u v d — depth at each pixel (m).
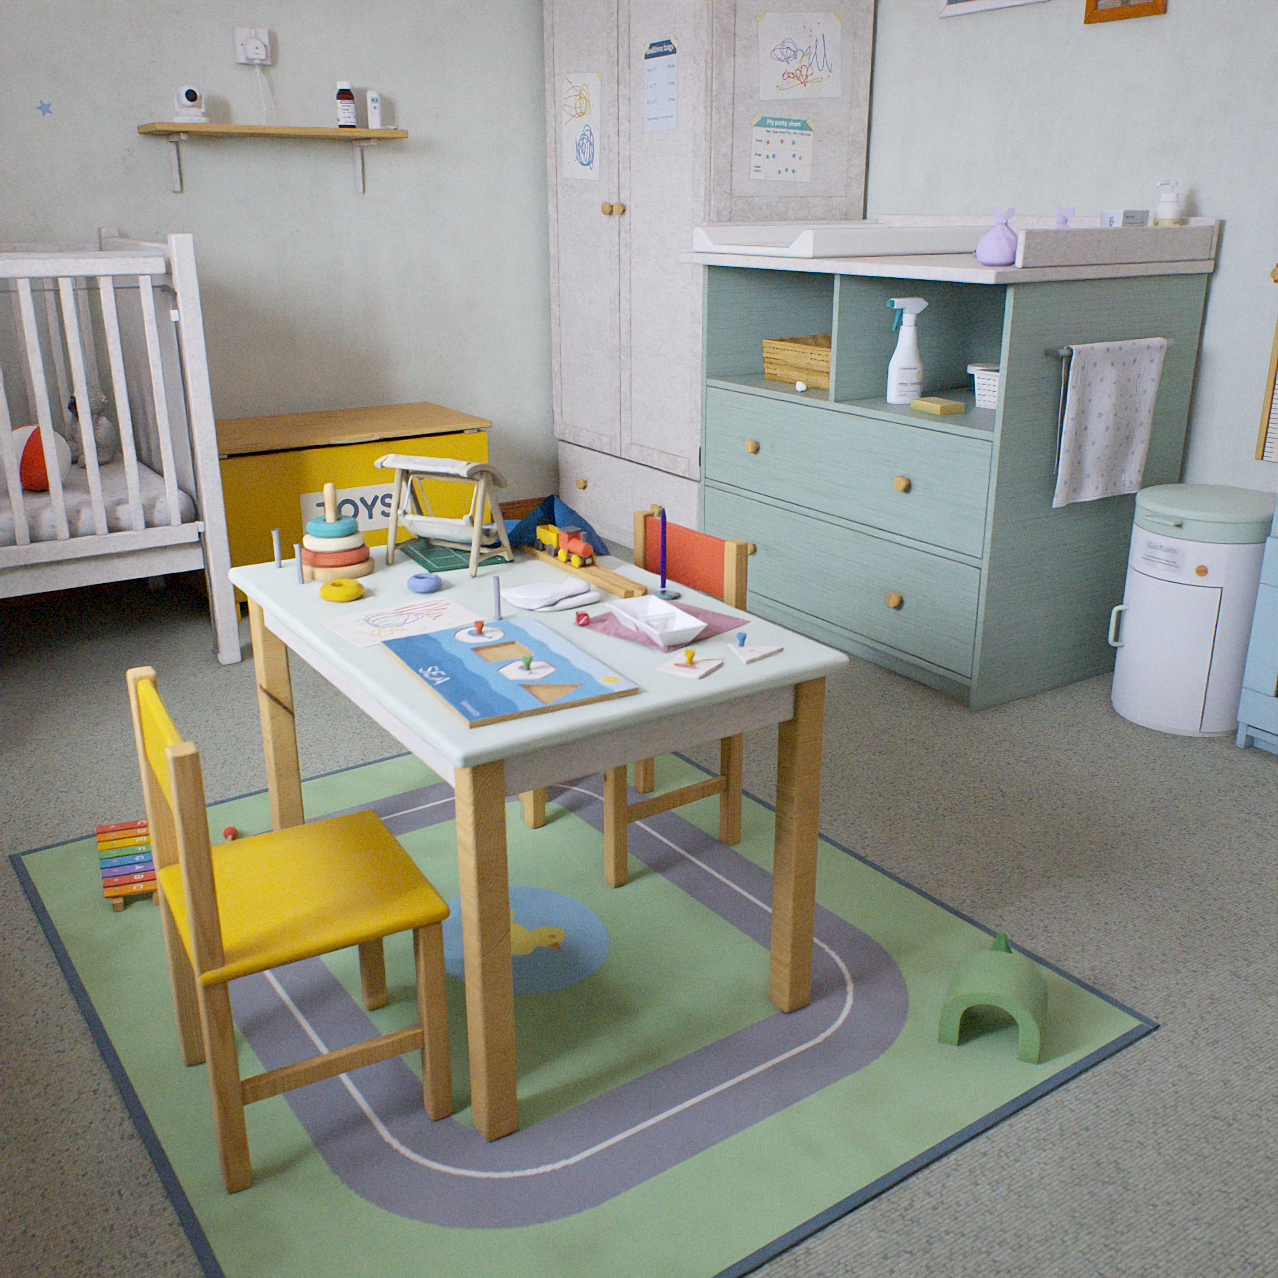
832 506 2.921
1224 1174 1.403
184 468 2.951
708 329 3.206
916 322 2.928
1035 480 2.562
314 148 3.481
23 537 2.636
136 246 2.911
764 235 3.139
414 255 3.717
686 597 1.738
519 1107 1.498
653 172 3.379
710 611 1.676
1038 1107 1.505
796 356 3.131
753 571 3.221
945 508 2.625
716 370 3.254
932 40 3.220
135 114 3.219
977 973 1.609
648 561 2.136
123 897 1.926
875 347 2.880
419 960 1.408
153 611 3.321
